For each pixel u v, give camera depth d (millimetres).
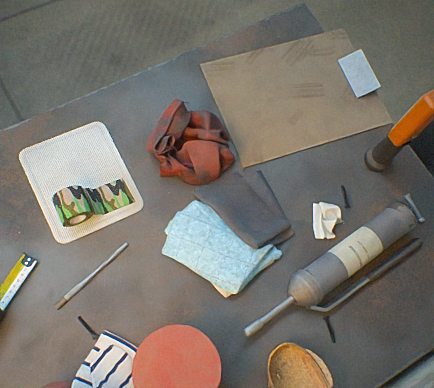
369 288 950
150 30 2151
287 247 957
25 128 970
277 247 954
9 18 2085
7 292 861
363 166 1033
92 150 968
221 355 878
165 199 958
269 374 847
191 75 1053
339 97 1076
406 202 1018
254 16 2241
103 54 2085
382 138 1060
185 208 931
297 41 1111
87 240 914
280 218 967
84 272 895
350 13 2312
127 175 960
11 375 828
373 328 926
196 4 2224
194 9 2214
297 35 1120
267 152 1013
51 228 909
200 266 894
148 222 939
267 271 937
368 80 1079
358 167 1031
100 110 1002
